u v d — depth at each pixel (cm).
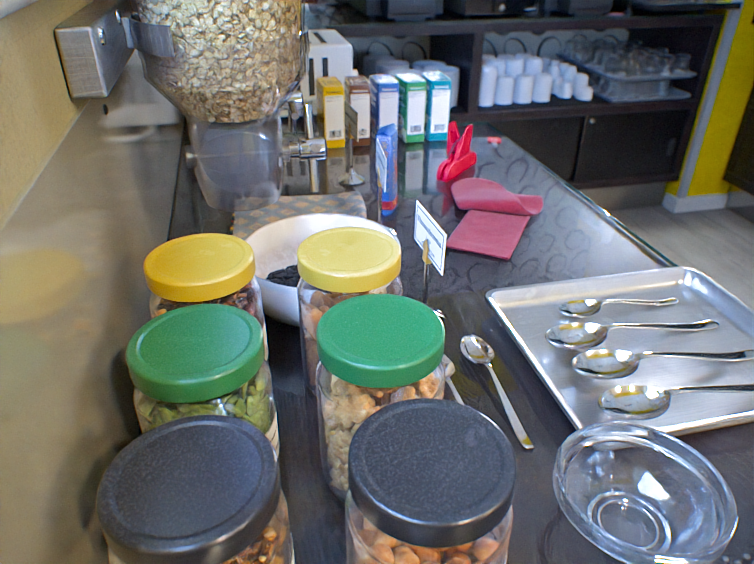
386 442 28.7
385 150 75.2
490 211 79.9
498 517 26.1
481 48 238.0
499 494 26.1
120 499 25.8
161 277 41.6
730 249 264.4
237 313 37.9
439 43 276.9
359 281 42.4
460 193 85.7
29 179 30.0
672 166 289.3
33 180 30.6
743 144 280.5
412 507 25.6
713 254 260.4
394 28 226.6
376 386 34.1
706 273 246.4
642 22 247.6
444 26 230.4
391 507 25.5
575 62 286.7
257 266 63.0
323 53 112.1
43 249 30.9
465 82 251.3
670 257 257.8
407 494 26.2
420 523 24.9
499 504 25.8
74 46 37.3
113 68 42.1
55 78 36.4
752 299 229.7
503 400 48.4
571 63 292.8
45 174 32.6
